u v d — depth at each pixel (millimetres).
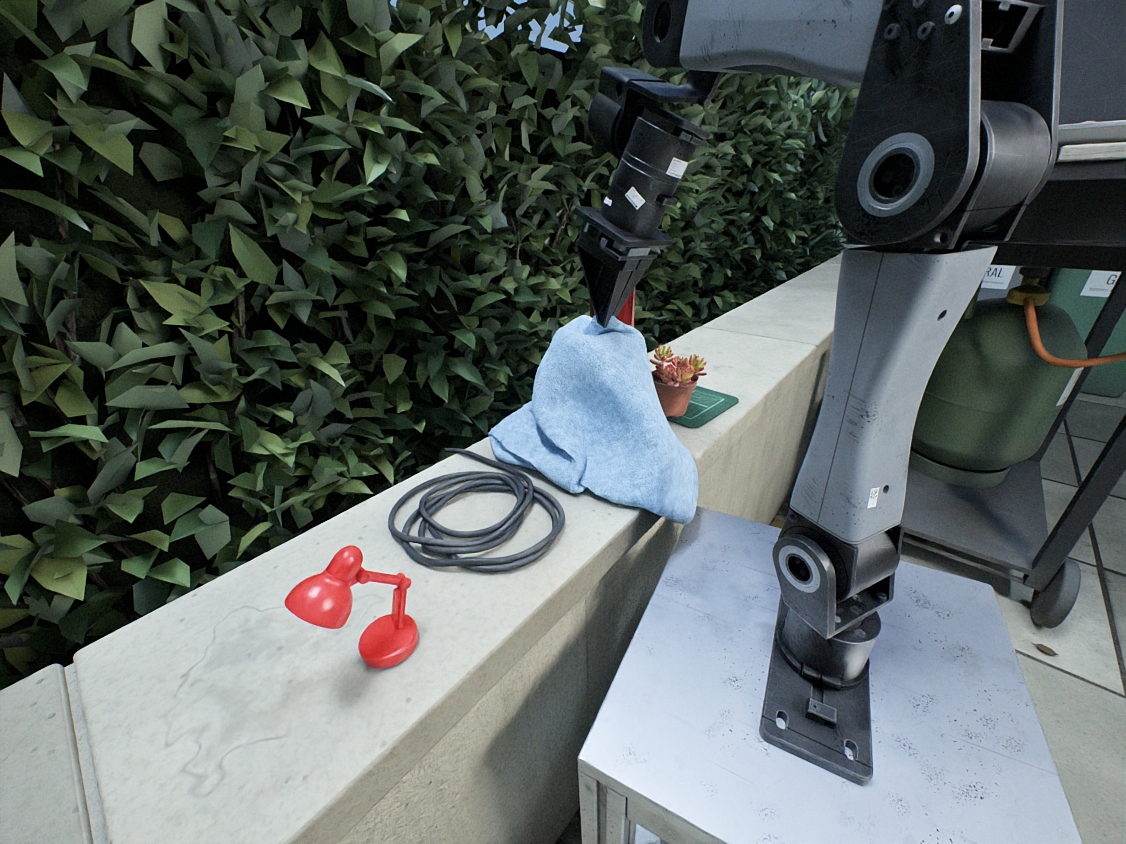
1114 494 1299
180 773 269
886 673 384
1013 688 368
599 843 406
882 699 365
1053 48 211
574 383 531
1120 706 788
